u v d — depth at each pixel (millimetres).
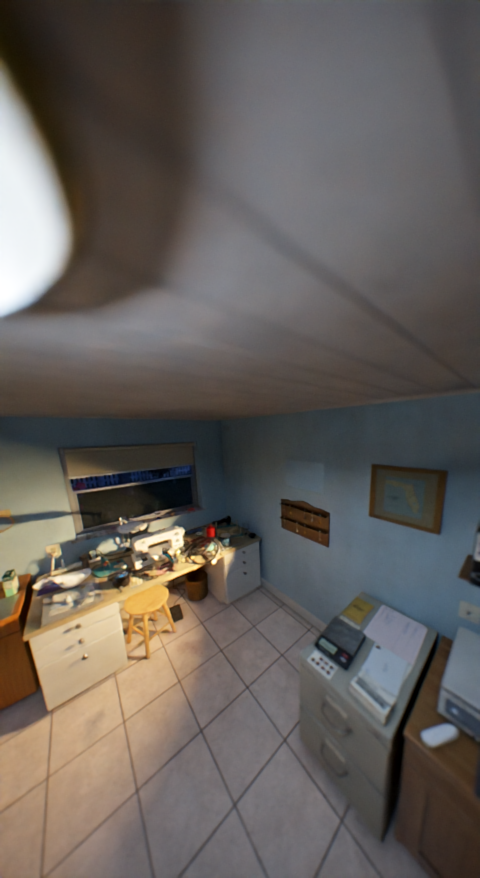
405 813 785
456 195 151
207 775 1025
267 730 1175
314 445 1559
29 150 104
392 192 148
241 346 406
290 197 150
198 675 1451
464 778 644
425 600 1169
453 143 123
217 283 233
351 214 162
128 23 85
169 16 84
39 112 97
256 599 2099
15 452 1496
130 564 1725
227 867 807
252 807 935
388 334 368
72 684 1289
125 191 143
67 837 875
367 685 858
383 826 830
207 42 90
